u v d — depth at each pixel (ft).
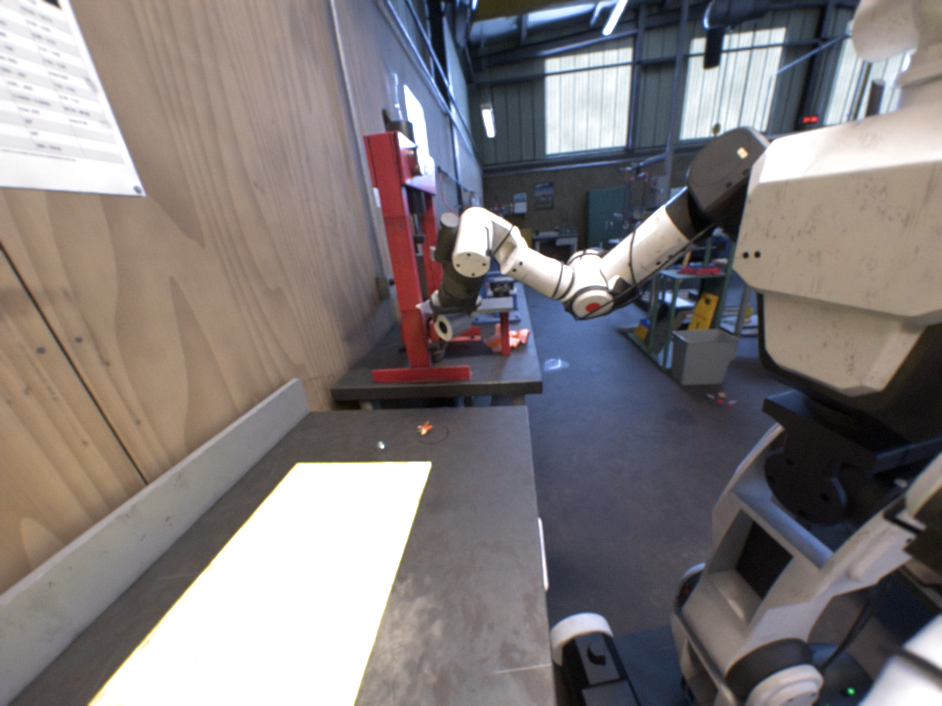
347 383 3.309
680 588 2.054
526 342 3.955
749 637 1.560
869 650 3.184
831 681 2.200
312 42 3.296
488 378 3.130
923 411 0.933
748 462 1.642
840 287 0.973
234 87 2.308
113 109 1.571
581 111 23.780
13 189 1.231
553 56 22.657
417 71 7.398
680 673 2.778
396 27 6.017
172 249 1.840
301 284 2.984
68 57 1.399
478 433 2.320
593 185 25.047
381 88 5.149
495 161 25.628
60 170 1.368
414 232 3.184
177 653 1.178
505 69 23.233
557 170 24.869
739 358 9.516
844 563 1.224
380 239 4.865
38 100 1.302
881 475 1.211
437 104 9.497
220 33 2.201
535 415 7.708
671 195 24.819
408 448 2.230
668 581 4.005
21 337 1.241
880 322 0.922
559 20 21.155
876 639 3.258
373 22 4.922
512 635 1.162
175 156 1.873
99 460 1.468
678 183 24.464
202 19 2.066
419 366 3.149
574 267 2.191
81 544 1.296
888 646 0.415
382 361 3.792
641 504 5.106
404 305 2.917
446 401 5.898
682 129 23.699
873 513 1.195
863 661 3.113
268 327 2.555
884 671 0.384
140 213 1.681
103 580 1.357
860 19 0.912
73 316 1.400
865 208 0.870
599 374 9.371
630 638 3.051
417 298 2.880
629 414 7.400
